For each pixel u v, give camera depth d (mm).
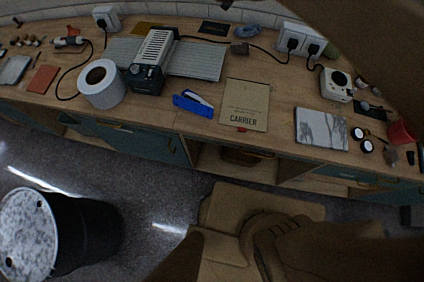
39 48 838
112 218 1257
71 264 781
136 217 1395
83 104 692
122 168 1526
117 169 1524
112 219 1249
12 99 738
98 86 587
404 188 786
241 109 654
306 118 624
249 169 1376
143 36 802
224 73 712
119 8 837
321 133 605
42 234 693
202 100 642
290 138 619
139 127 813
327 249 150
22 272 629
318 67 718
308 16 145
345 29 115
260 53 744
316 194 1404
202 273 487
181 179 1485
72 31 816
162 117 658
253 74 708
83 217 918
